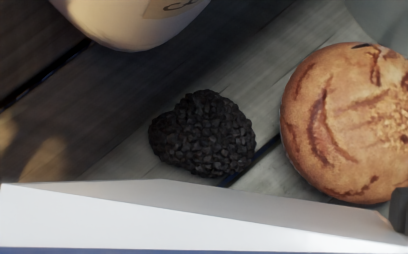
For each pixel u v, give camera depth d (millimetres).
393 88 385
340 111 379
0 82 409
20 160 405
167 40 407
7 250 79
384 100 383
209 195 156
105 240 105
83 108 416
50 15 420
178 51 432
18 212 107
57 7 401
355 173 379
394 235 117
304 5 453
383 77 385
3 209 107
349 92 380
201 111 394
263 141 435
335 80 383
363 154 377
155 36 384
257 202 155
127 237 105
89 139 414
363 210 190
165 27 372
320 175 383
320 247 101
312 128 380
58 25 421
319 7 454
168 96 427
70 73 418
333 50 396
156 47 430
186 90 430
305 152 383
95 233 105
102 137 416
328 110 379
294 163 393
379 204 443
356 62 388
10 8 417
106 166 414
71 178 409
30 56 415
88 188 123
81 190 116
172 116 391
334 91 380
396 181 385
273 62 443
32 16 418
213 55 436
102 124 417
